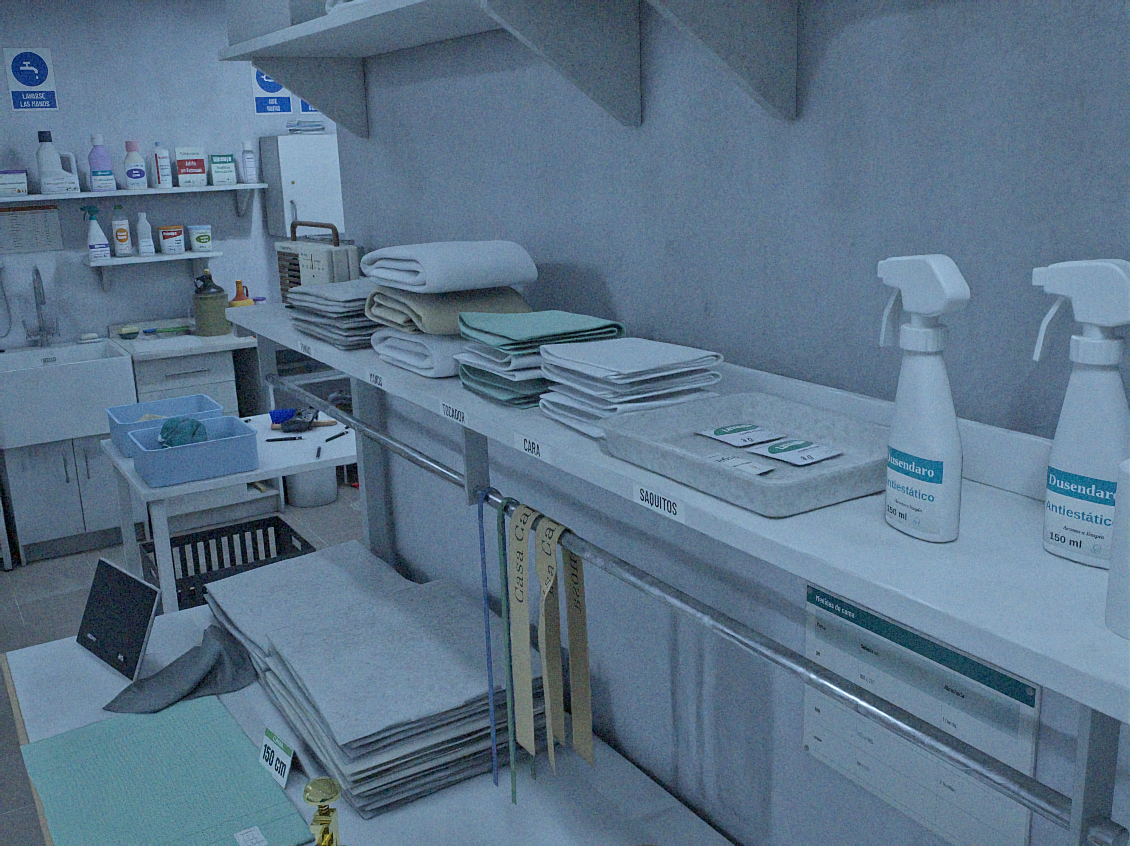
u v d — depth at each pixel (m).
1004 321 0.977
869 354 1.120
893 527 0.844
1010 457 0.908
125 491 3.951
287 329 1.853
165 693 1.856
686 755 1.529
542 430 1.159
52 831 1.498
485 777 1.597
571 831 1.466
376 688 1.603
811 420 1.072
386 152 2.091
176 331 5.505
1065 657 0.631
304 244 2.011
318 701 1.582
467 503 1.380
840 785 1.262
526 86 1.614
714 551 1.398
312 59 2.065
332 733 1.505
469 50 1.745
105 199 5.374
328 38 1.708
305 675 1.654
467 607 1.837
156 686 1.900
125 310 5.520
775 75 1.129
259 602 2.021
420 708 1.547
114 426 3.787
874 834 1.226
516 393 1.268
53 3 5.098
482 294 1.459
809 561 0.799
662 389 1.134
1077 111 0.887
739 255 1.268
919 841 1.168
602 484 1.029
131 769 1.644
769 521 0.866
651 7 1.334
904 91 1.031
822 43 1.108
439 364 1.410
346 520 5.415
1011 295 0.966
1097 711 0.659
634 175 1.419
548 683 1.239
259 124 5.690
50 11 5.098
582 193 1.530
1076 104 0.886
